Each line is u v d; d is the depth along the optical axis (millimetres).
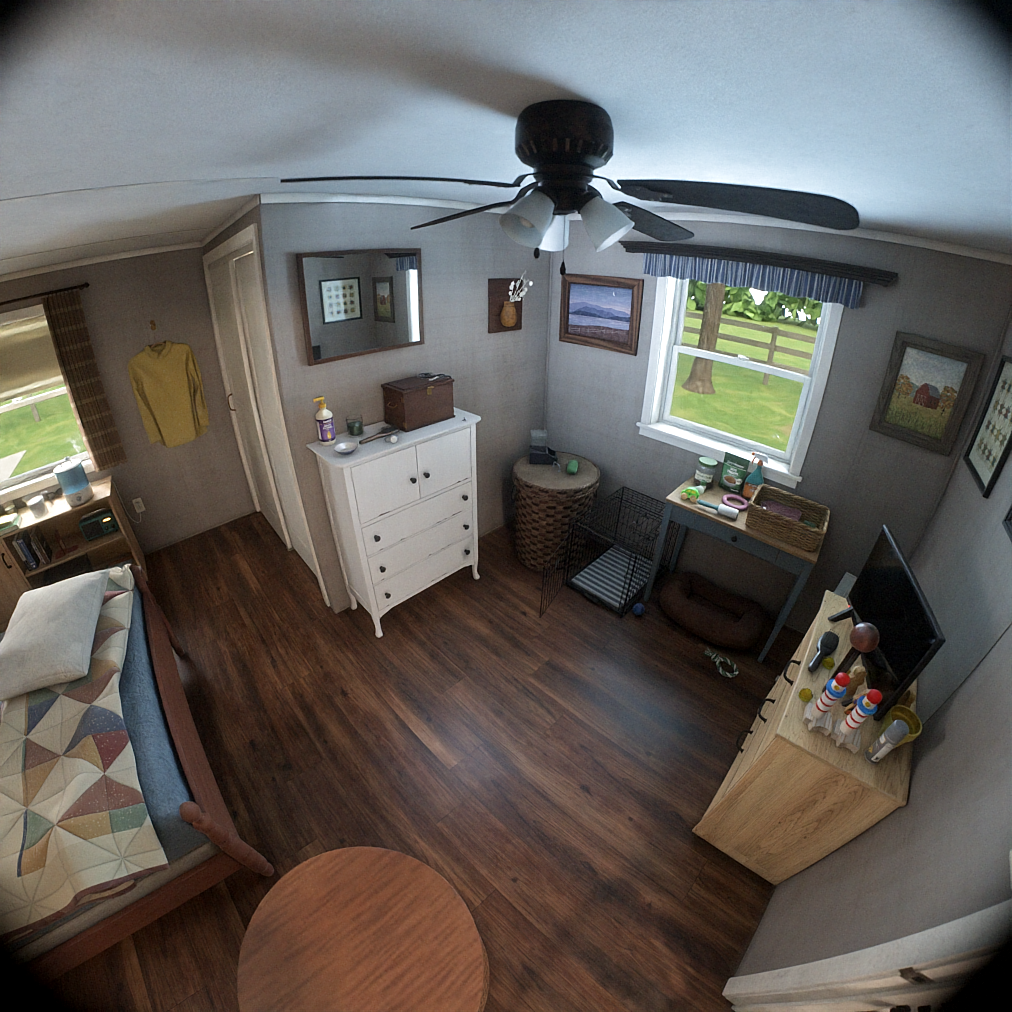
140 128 556
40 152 499
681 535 2584
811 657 1130
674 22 375
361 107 692
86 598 1284
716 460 2309
